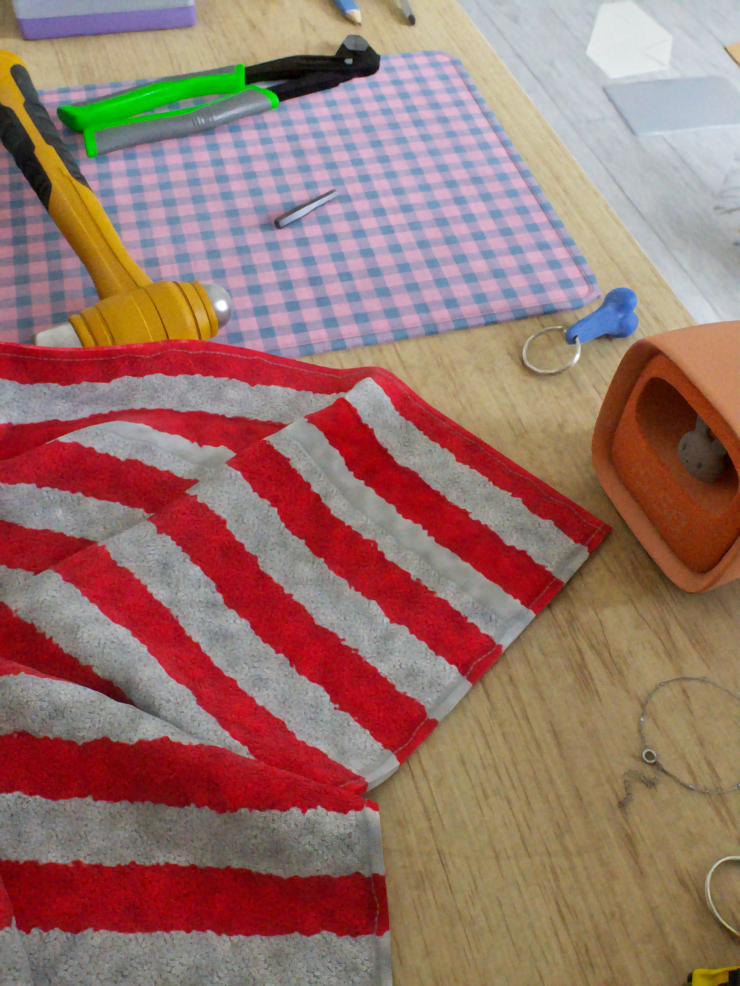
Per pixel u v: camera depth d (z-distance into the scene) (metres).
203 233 0.546
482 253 0.547
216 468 0.419
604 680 0.382
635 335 0.513
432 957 0.315
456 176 0.594
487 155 0.610
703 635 0.397
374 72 0.664
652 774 0.358
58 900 0.316
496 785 0.352
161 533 0.393
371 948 0.309
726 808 0.351
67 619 0.356
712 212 1.921
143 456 0.424
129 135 0.580
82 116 0.589
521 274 0.537
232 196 0.569
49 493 0.415
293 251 0.540
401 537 0.416
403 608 0.393
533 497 0.434
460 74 0.672
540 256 0.548
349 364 0.489
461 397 0.478
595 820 0.346
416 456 0.446
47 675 0.342
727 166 2.029
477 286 0.528
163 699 0.343
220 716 0.346
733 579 0.391
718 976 0.298
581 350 0.503
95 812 0.328
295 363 0.473
